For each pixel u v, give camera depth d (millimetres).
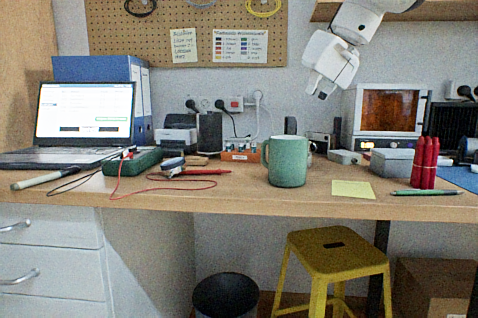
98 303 557
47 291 563
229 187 509
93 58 882
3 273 565
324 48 487
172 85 1064
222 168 653
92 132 839
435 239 1093
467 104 793
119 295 603
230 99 1012
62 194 482
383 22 948
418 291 867
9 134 876
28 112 942
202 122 729
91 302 559
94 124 842
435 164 486
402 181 554
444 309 807
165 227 857
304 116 1041
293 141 484
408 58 964
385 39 958
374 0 458
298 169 499
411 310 905
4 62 852
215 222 1169
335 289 1003
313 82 555
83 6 1032
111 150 767
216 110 1025
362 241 806
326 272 657
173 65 1028
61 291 560
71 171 579
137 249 681
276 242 1162
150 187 504
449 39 939
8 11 859
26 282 564
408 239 1104
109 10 1007
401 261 987
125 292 627
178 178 565
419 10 823
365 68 985
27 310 580
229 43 991
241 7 963
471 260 992
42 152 732
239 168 654
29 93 944
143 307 718
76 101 851
